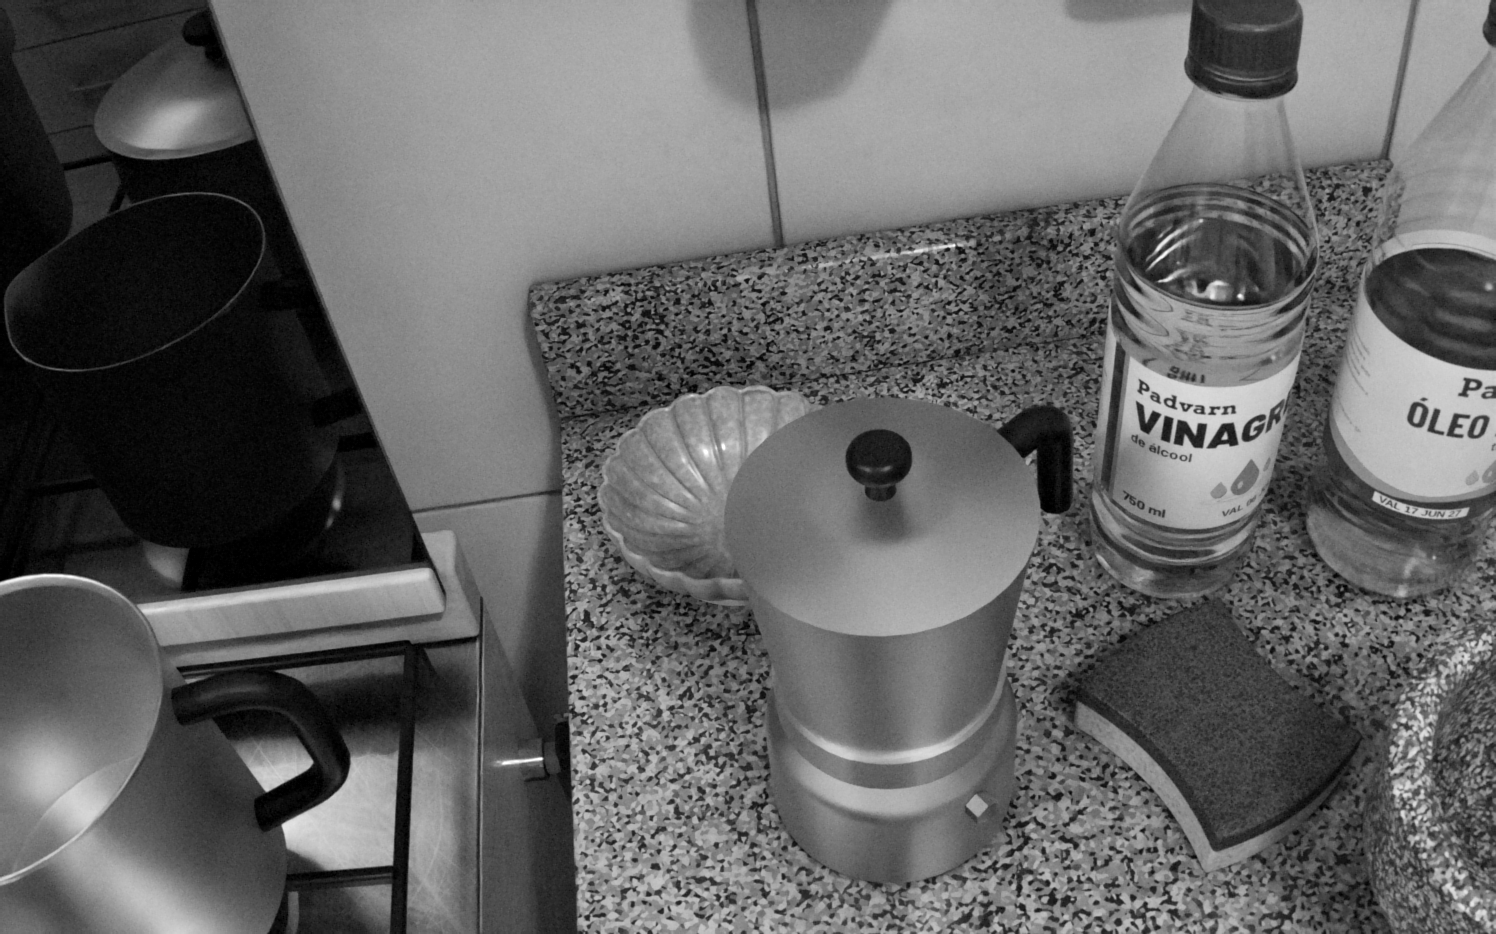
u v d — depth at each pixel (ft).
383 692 1.984
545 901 2.144
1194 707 1.490
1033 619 1.726
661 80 1.817
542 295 1.992
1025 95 1.883
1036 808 1.521
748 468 1.289
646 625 1.802
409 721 1.812
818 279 1.980
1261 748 1.435
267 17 1.690
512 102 1.816
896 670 1.178
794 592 1.168
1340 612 1.657
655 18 1.753
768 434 1.937
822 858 1.481
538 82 1.800
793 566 1.184
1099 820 1.497
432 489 2.304
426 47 1.746
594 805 1.603
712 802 1.587
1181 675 1.525
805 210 1.984
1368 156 2.007
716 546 1.850
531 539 2.413
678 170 1.917
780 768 1.434
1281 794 1.387
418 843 1.782
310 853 1.784
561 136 1.861
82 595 1.525
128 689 1.670
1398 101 1.942
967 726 1.325
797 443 1.296
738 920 1.466
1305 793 1.383
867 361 2.099
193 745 1.432
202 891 1.429
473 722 1.926
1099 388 2.023
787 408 1.919
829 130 1.894
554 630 2.599
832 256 1.975
